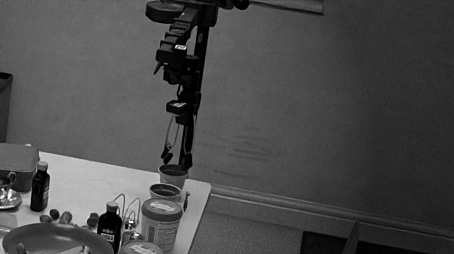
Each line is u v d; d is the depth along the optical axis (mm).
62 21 4987
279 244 4845
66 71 5065
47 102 5140
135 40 4932
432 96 4674
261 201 5026
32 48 5067
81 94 5085
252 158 4983
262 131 4928
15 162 3304
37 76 5108
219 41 4836
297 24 4721
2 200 3176
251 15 4760
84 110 5108
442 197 4815
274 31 4758
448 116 4684
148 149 5095
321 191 4953
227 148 4997
